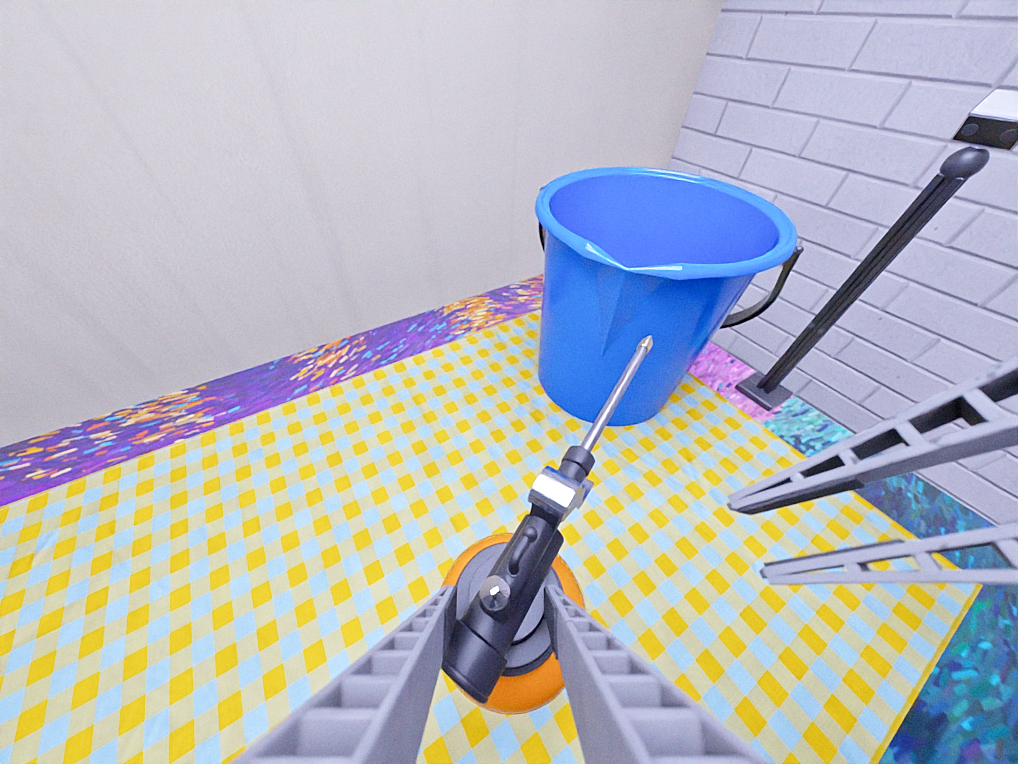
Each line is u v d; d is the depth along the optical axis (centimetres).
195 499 42.7
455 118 68.7
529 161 82.8
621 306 34.5
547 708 30.8
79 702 30.6
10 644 33.1
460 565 17.9
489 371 58.5
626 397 45.8
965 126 31.2
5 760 28.3
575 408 50.9
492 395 55.0
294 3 49.0
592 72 77.4
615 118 87.9
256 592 36.3
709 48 89.1
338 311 81.2
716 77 90.1
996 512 78.1
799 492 9.0
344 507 42.4
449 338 64.2
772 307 99.4
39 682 31.4
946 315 73.0
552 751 29.1
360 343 62.7
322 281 75.0
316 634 34.0
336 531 40.5
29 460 45.9
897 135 69.4
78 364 61.9
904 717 31.1
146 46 44.9
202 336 69.4
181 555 38.5
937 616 36.3
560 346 45.4
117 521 40.8
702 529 41.6
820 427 52.3
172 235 57.6
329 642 33.6
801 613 36.1
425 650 8.6
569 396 50.0
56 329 57.5
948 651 34.4
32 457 46.2
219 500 42.7
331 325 82.5
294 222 65.4
